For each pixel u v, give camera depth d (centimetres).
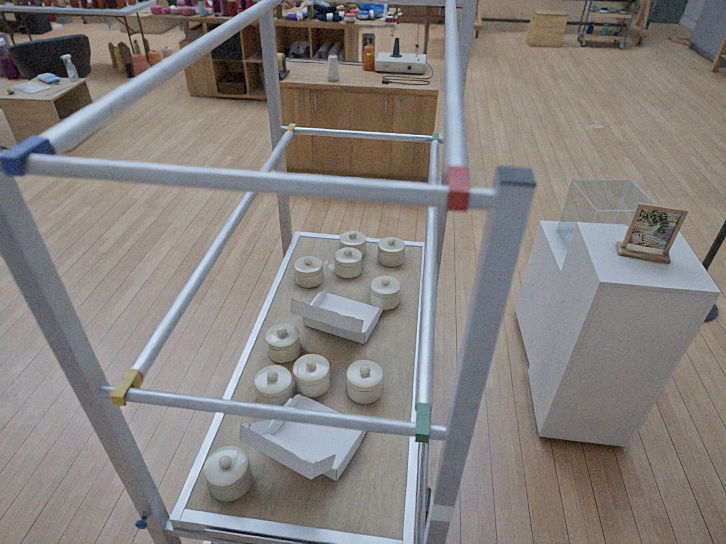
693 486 194.8
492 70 636.8
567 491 192.5
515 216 55.5
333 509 121.2
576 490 192.9
